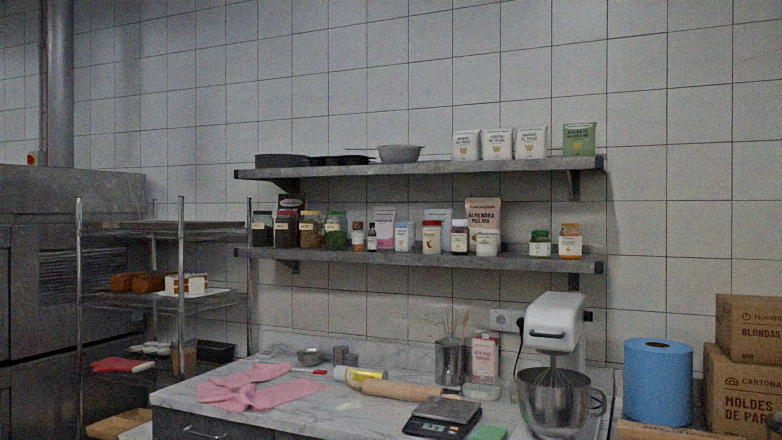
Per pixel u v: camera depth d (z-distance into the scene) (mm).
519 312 2134
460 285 2272
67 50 2903
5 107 3509
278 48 2639
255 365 2322
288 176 2260
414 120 2351
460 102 2267
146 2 2995
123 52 3070
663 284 1961
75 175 2584
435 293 2317
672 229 1948
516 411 1867
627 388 1826
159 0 2955
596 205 2052
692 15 1918
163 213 2953
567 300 1616
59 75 2879
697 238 1917
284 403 1942
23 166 2366
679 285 1940
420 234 2343
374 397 2004
